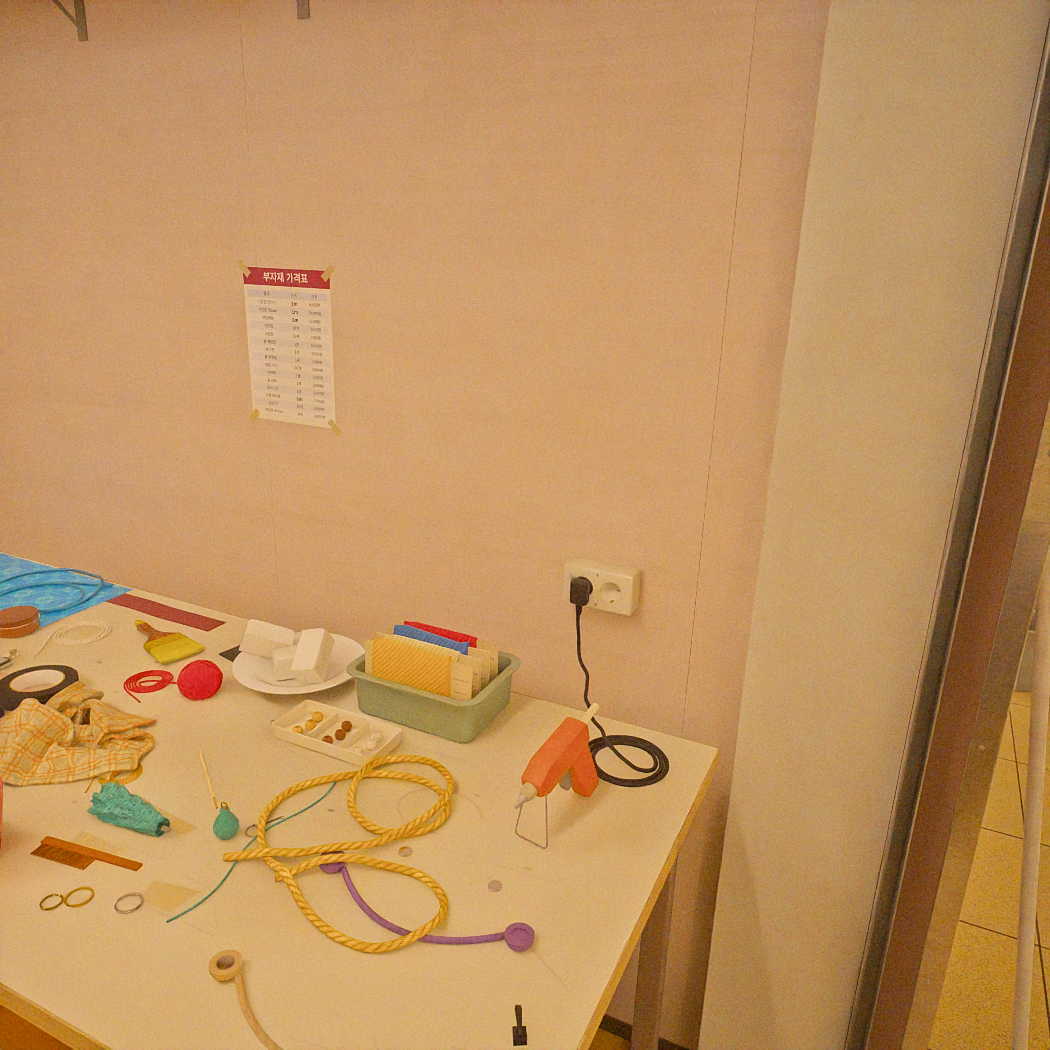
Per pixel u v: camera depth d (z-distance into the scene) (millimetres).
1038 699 1260
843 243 1079
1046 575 1210
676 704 1481
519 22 1281
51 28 1689
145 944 932
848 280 1088
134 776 1216
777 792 1331
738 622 1389
